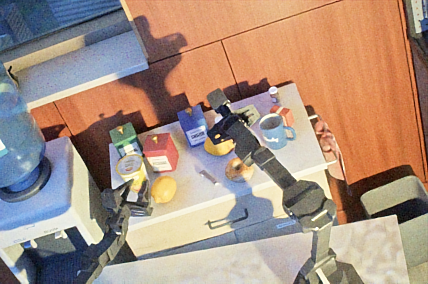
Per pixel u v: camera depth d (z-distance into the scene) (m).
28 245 2.396
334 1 2.435
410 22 2.456
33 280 2.550
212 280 2.253
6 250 2.405
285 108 2.417
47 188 2.347
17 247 2.508
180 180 2.405
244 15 2.421
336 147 2.476
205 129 2.454
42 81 2.557
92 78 2.478
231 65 2.540
